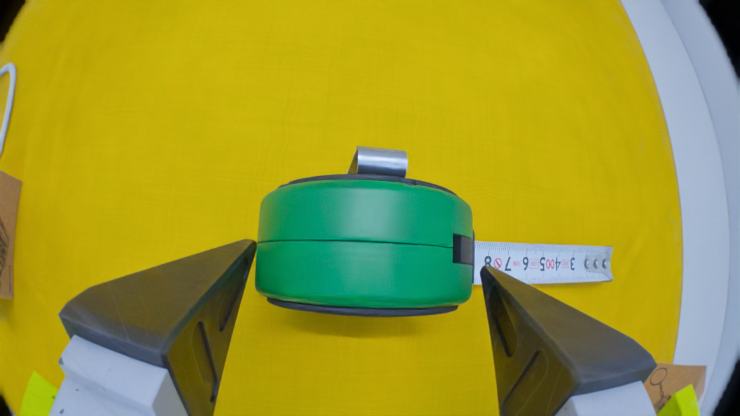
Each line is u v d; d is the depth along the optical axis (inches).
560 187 6.65
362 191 3.01
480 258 5.76
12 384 3.79
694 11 7.28
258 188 5.73
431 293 3.01
